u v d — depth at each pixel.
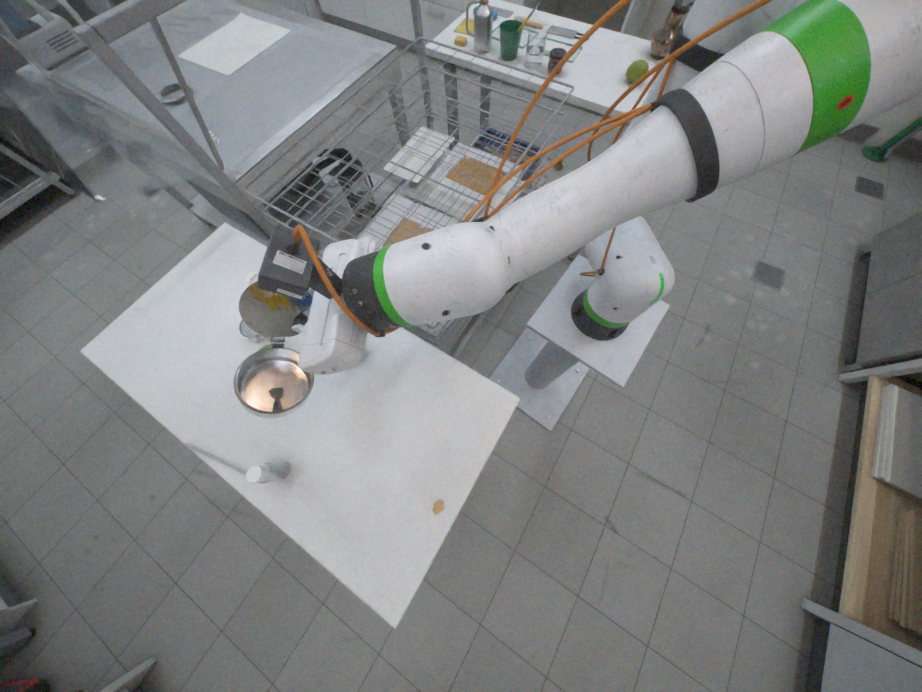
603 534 1.263
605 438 1.406
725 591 1.180
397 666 1.121
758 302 1.650
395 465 0.597
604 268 0.614
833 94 0.237
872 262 1.604
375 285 0.314
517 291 1.714
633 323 0.783
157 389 0.668
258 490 0.586
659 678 1.090
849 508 1.274
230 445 0.619
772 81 0.244
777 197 1.929
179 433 0.631
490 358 1.567
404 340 0.698
